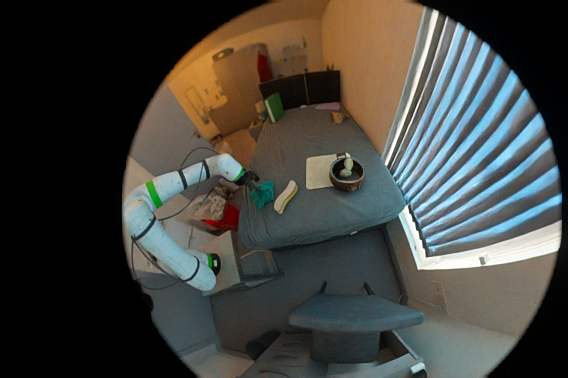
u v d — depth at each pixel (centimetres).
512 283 13.9
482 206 31.4
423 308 66.9
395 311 30.7
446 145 42.9
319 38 119.0
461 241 44.6
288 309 93.9
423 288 69.7
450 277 45.8
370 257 118.7
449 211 50.0
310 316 26.2
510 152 15.7
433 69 27.2
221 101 166.9
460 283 38.7
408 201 85.7
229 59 75.9
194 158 86.1
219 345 54.6
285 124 113.8
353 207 69.8
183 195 83.3
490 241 28.2
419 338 50.5
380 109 74.3
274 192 74.1
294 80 103.5
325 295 66.3
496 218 25.5
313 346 47.8
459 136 33.8
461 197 42.0
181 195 78.2
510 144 14.8
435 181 56.9
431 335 43.9
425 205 69.6
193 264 25.7
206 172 37.1
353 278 109.9
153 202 14.1
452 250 50.1
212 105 160.2
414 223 84.9
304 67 180.7
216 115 169.8
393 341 57.3
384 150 91.1
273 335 71.9
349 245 123.9
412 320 24.0
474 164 31.6
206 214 99.2
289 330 83.6
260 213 67.9
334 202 71.4
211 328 61.2
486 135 21.9
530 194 11.5
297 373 30.1
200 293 73.3
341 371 51.4
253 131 149.8
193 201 96.5
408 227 86.5
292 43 116.3
